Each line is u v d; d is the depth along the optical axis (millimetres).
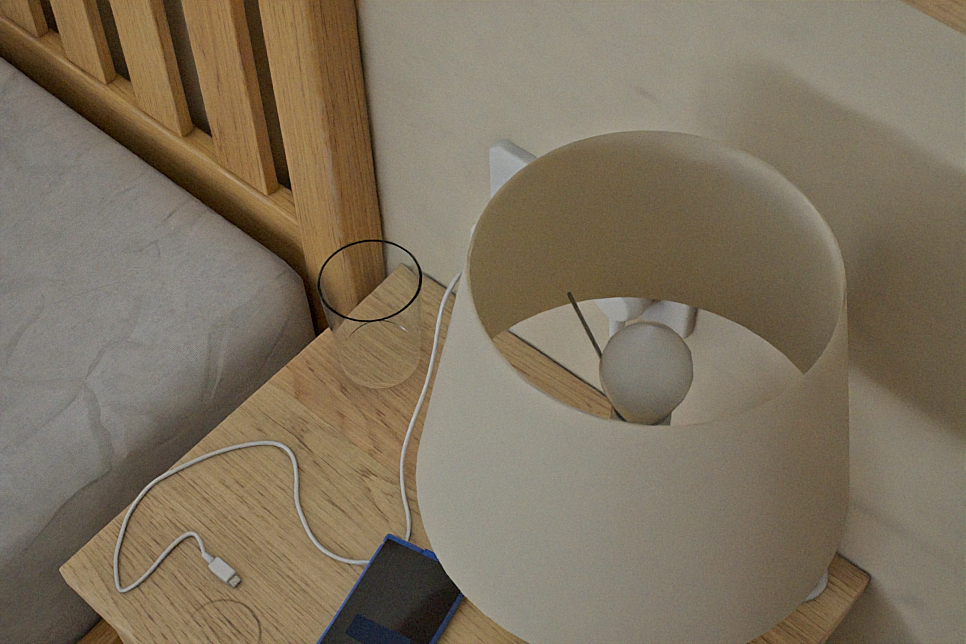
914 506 904
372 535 1027
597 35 826
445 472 721
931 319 780
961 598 932
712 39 760
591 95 867
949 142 686
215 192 1267
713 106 796
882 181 738
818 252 696
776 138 776
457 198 1058
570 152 705
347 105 1034
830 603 980
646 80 822
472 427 672
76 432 1098
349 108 1038
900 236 756
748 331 912
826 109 734
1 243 1215
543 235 770
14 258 1204
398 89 1016
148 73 1217
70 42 1295
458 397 680
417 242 1146
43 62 1363
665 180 741
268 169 1189
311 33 956
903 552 947
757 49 741
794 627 971
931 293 766
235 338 1165
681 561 662
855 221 774
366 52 1013
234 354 1166
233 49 1079
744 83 765
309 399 1098
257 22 1093
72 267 1196
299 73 1000
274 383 1108
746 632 719
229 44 1078
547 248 786
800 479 660
